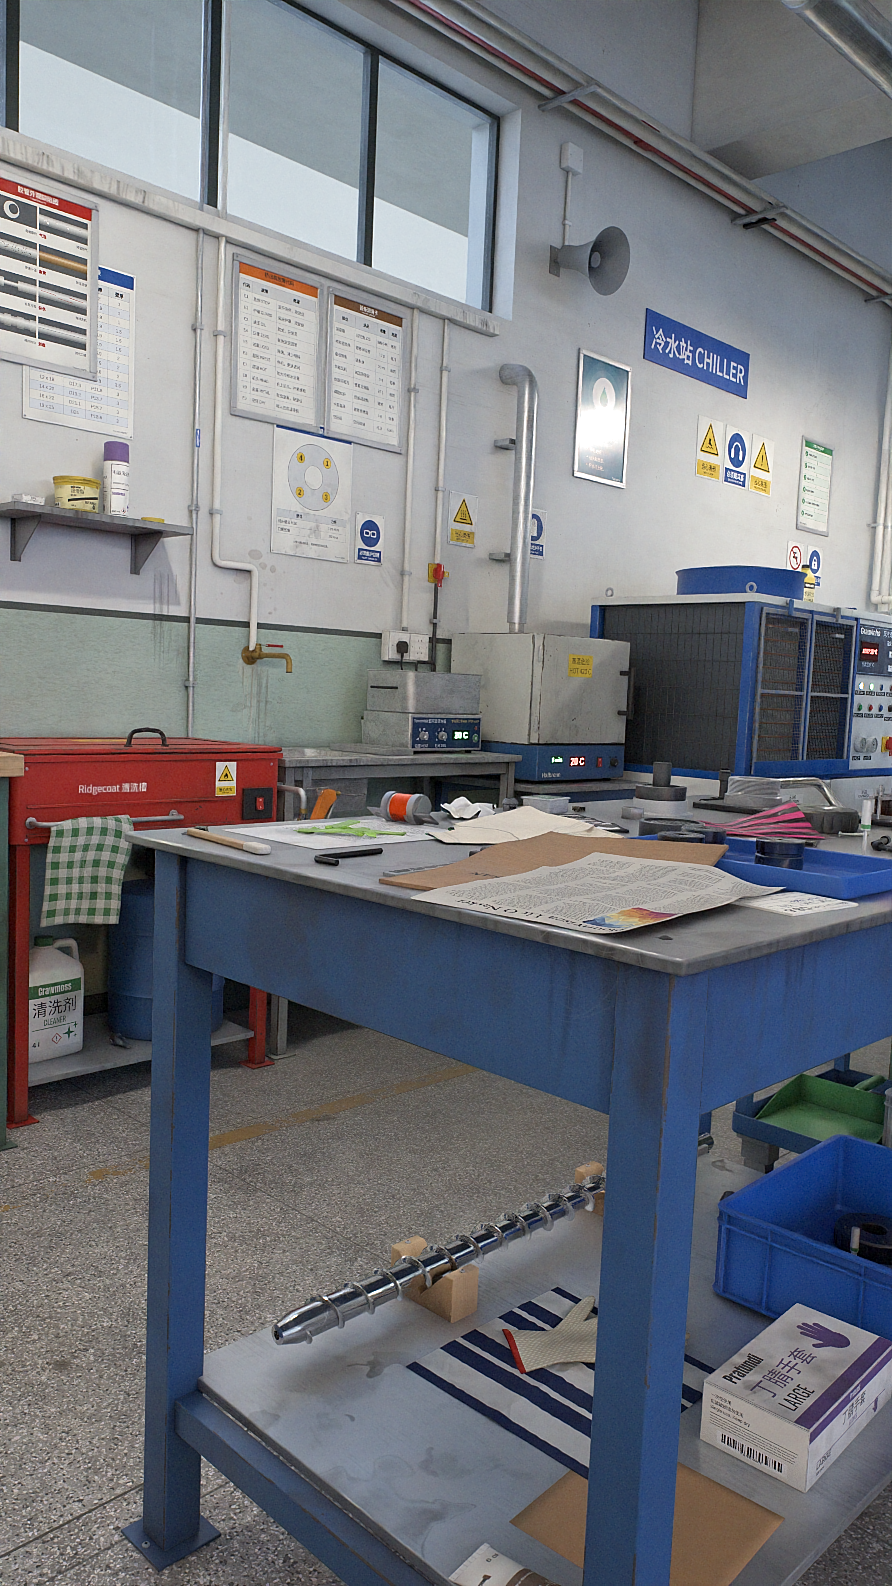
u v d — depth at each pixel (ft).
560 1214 5.662
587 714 13.055
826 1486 4.015
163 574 10.725
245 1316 6.147
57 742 9.234
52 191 9.608
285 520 11.618
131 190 9.999
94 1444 5.076
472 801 13.985
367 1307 4.763
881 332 20.226
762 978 3.073
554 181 13.952
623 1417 2.855
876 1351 4.456
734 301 16.916
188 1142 4.345
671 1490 2.930
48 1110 8.904
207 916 4.131
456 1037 3.265
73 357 9.890
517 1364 4.629
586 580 15.120
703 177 15.353
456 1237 5.251
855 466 20.027
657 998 2.737
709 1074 2.928
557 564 14.677
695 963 2.616
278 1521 3.963
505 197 13.659
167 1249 4.347
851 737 15.155
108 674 10.428
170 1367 4.386
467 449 13.352
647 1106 2.769
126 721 10.601
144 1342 5.868
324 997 3.678
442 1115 9.154
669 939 2.797
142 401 10.406
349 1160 8.214
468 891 3.261
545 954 3.021
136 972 9.657
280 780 10.191
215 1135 8.558
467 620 13.625
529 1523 3.774
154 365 10.455
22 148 9.306
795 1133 6.986
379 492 12.477
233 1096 9.372
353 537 12.283
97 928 10.596
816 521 19.209
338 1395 4.409
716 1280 5.305
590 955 2.916
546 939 2.866
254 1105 9.194
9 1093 8.613
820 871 3.980
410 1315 4.991
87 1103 9.083
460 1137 8.722
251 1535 4.577
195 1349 4.461
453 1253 5.140
